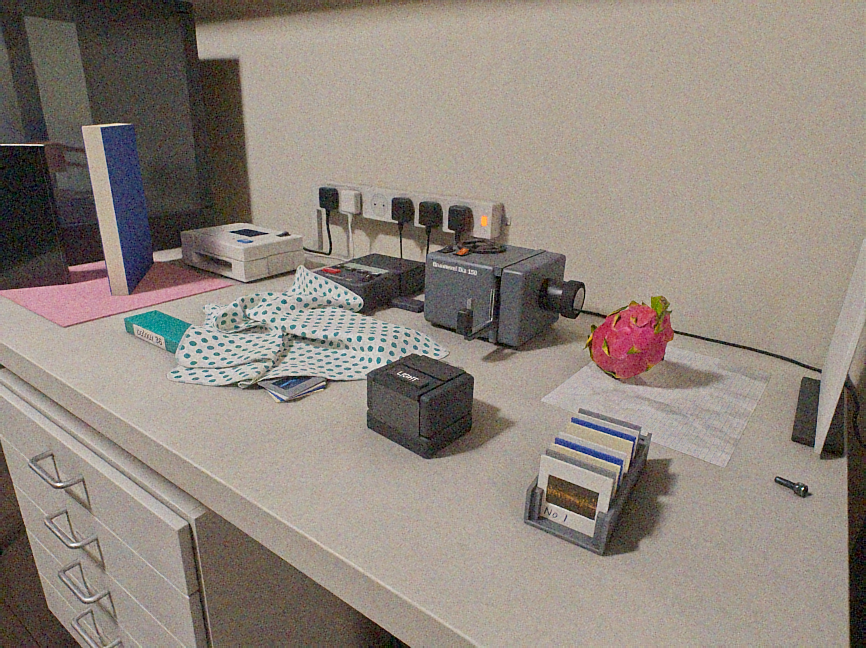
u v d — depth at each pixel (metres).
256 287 0.897
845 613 0.331
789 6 0.613
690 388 0.608
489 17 0.816
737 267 0.714
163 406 0.530
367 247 1.084
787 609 0.332
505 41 0.811
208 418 0.512
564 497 0.383
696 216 0.726
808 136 0.635
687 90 0.693
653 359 0.580
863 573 0.444
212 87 1.226
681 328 0.776
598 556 0.367
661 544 0.380
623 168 0.763
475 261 0.688
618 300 0.818
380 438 0.491
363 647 1.038
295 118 1.103
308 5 1.006
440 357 0.659
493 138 0.865
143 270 0.916
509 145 0.852
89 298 0.807
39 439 0.855
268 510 0.398
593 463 0.382
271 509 0.399
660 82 0.708
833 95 0.612
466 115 0.881
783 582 0.352
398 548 0.367
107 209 0.778
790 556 0.374
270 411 0.528
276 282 0.927
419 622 0.327
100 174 0.761
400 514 0.399
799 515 0.414
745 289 0.716
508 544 0.375
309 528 0.382
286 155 1.147
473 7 0.826
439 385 0.469
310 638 0.890
